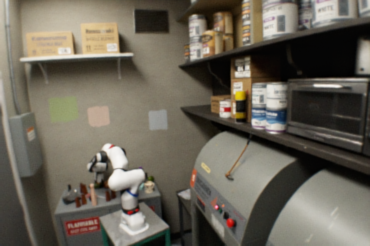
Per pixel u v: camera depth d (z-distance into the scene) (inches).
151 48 87.46
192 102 96.57
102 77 83.64
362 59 26.75
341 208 26.05
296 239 28.21
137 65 86.89
